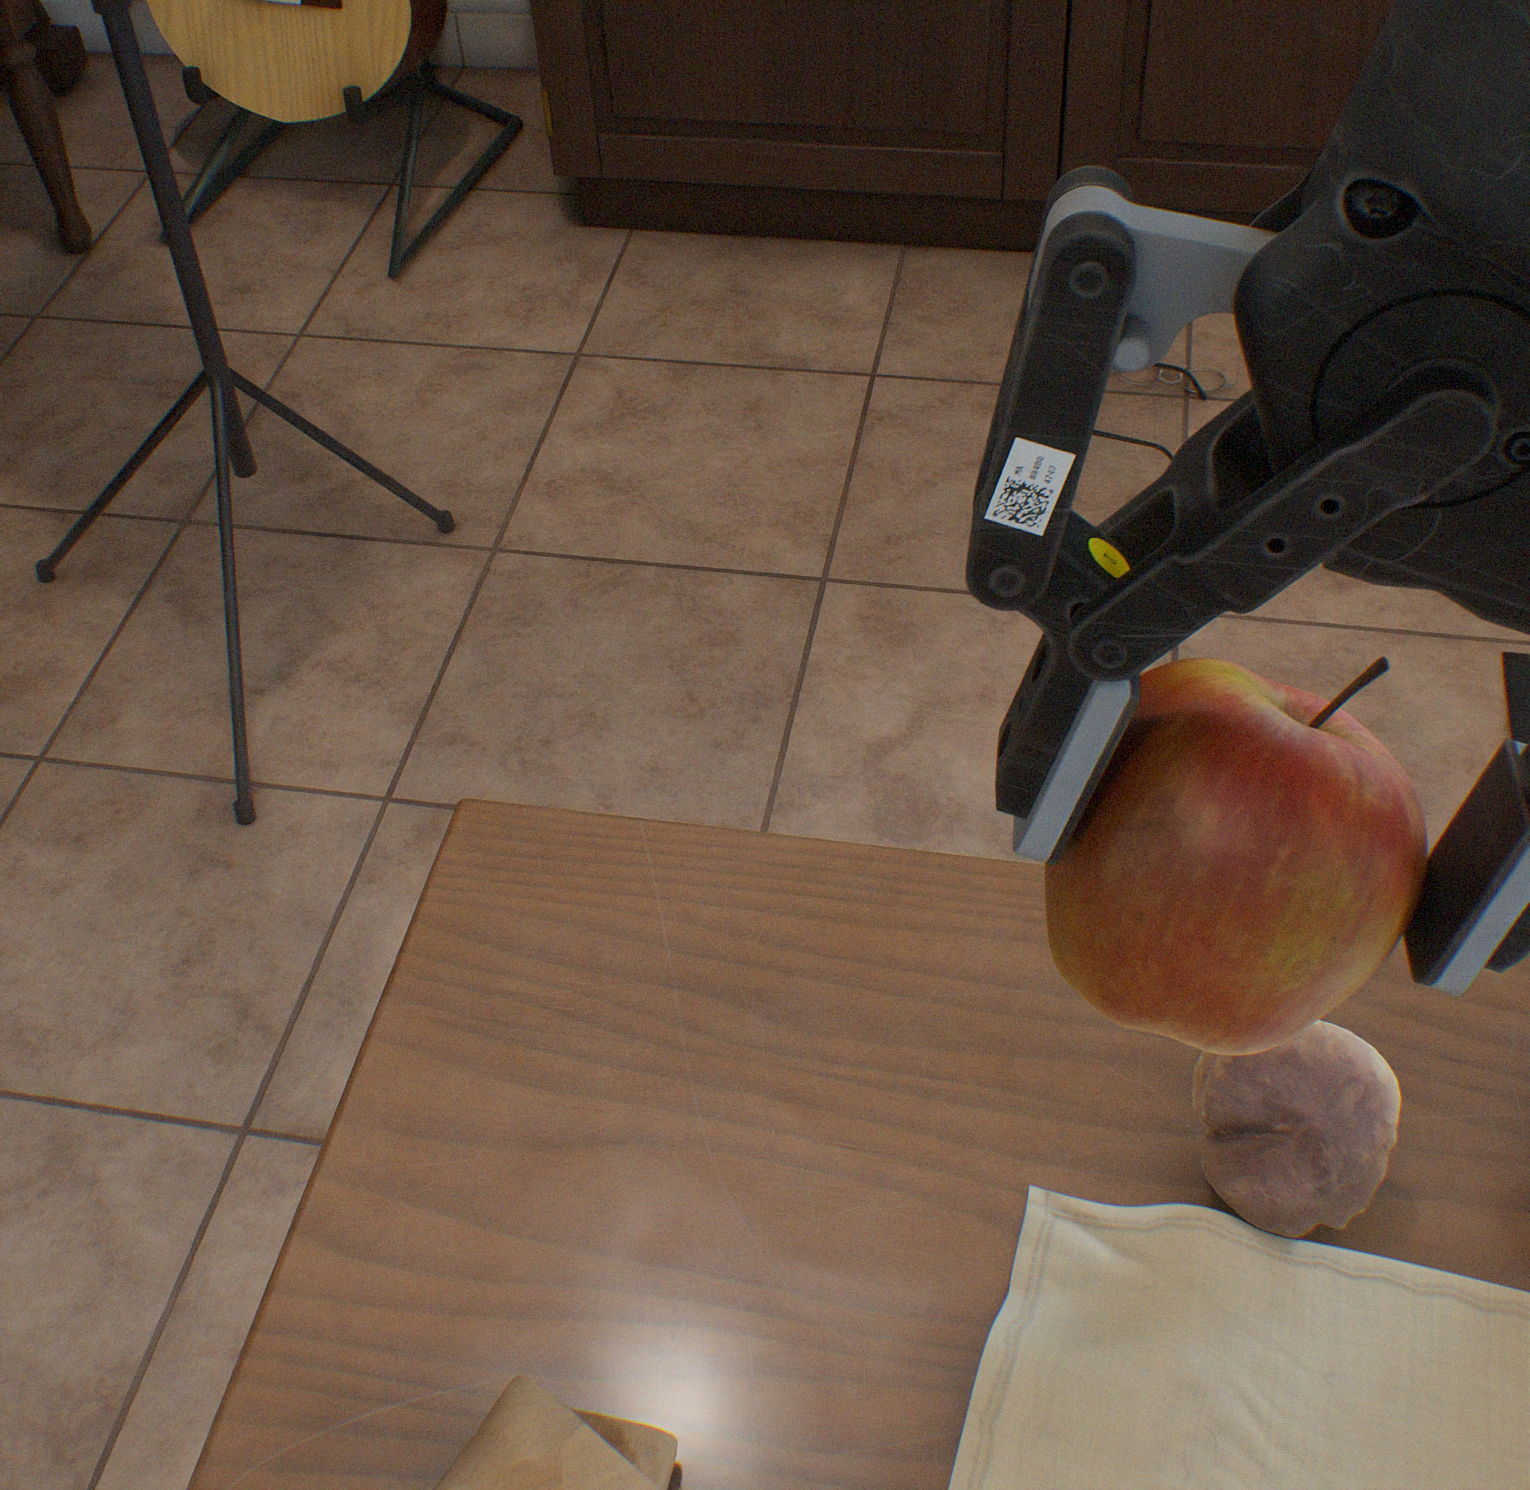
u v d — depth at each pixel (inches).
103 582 78.08
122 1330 54.30
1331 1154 19.98
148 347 90.26
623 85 88.01
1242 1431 19.03
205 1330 54.15
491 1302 20.59
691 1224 21.12
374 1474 19.32
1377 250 9.69
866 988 23.25
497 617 75.07
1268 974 11.88
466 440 83.49
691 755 69.08
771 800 67.28
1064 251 9.92
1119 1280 20.17
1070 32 81.97
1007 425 10.50
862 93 85.86
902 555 76.25
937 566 75.65
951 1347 19.91
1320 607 72.62
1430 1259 20.29
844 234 92.91
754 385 85.11
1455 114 8.90
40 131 91.89
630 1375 19.91
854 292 89.95
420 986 23.69
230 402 68.74
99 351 90.27
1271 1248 20.40
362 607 75.99
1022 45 82.78
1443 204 9.01
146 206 99.77
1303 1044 20.28
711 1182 21.48
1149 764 11.99
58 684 73.84
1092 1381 19.12
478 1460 18.44
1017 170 86.81
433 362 87.93
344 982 62.68
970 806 66.51
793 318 88.71
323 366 88.24
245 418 85.68
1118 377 83.89
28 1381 53.37
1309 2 79.07
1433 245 9.63
